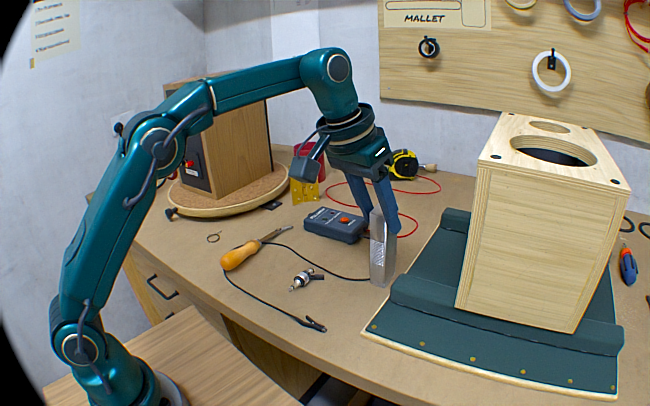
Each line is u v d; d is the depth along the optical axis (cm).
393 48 87.0
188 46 120.8
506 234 32.7
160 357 44.7
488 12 69.3
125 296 114.4
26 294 71.0
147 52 104.8
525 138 39.9
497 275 35.0
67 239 88.6
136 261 95.1
